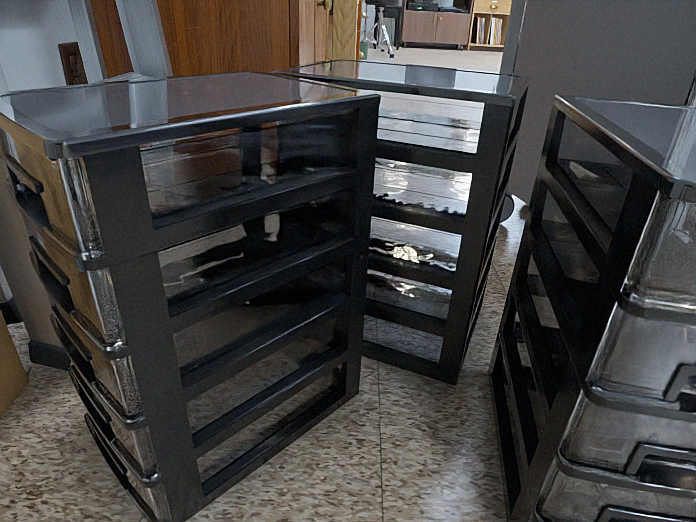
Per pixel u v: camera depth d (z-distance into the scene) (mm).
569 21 760
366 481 468
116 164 262
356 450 501
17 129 263
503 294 791
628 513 327
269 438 491
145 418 345
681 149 278
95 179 257
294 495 451
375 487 462
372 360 631
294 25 882
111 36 900
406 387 588
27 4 732
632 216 260
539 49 843
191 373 377
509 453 485
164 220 305
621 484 314
